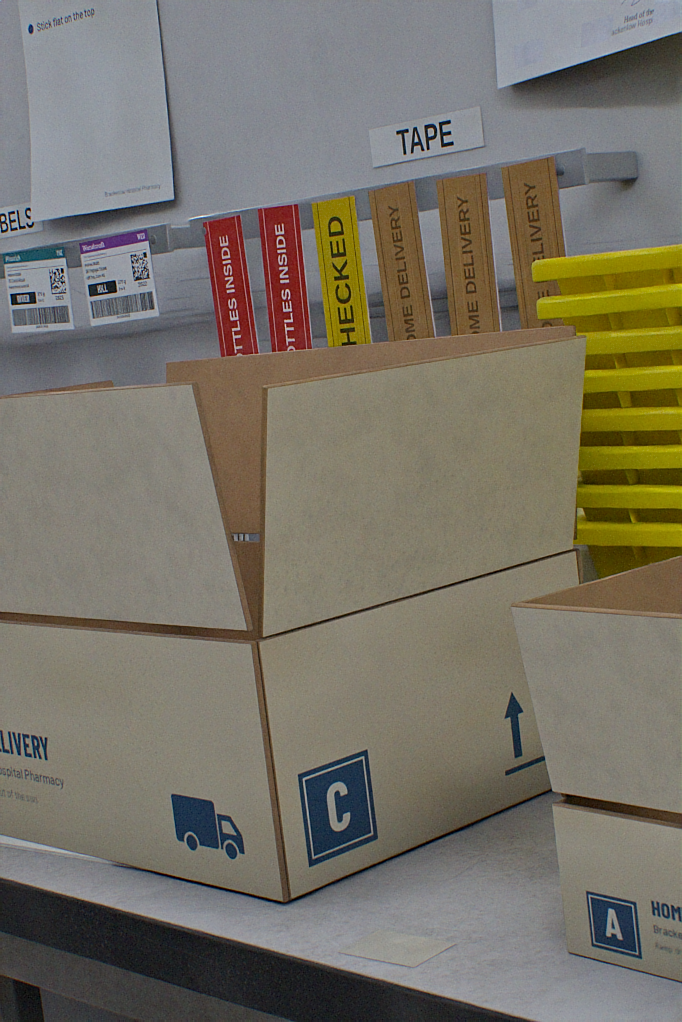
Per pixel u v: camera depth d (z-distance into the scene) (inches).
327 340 60.32
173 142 64.28
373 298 58.46
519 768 31.18
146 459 27.51
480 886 27.33
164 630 40.61
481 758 30.51
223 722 27.77
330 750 28.08
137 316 62.54
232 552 26.74
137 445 27.57
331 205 54.85
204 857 28.69
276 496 26.68
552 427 31.01
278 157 60.55
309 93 59.00
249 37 60.59
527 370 30.21
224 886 28.44
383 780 28.89
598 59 50.62
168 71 63.84
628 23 48.25
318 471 27.20
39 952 32.66
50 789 31.58
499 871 27.92
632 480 33.06
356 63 57.27
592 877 23.65
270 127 60.58
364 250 58.39
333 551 27.80
